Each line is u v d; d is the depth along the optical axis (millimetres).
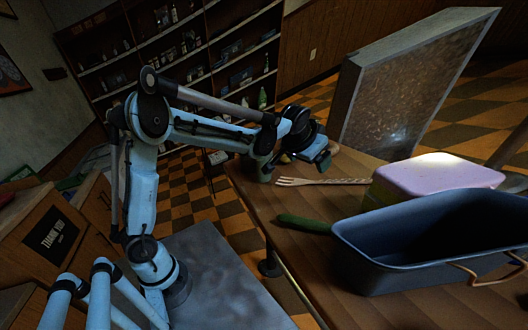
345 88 1772
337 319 438
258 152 426
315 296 479
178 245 722
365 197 581
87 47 3562
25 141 2009
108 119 359
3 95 1962
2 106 1929
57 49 3280
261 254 1731
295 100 3945
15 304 879
